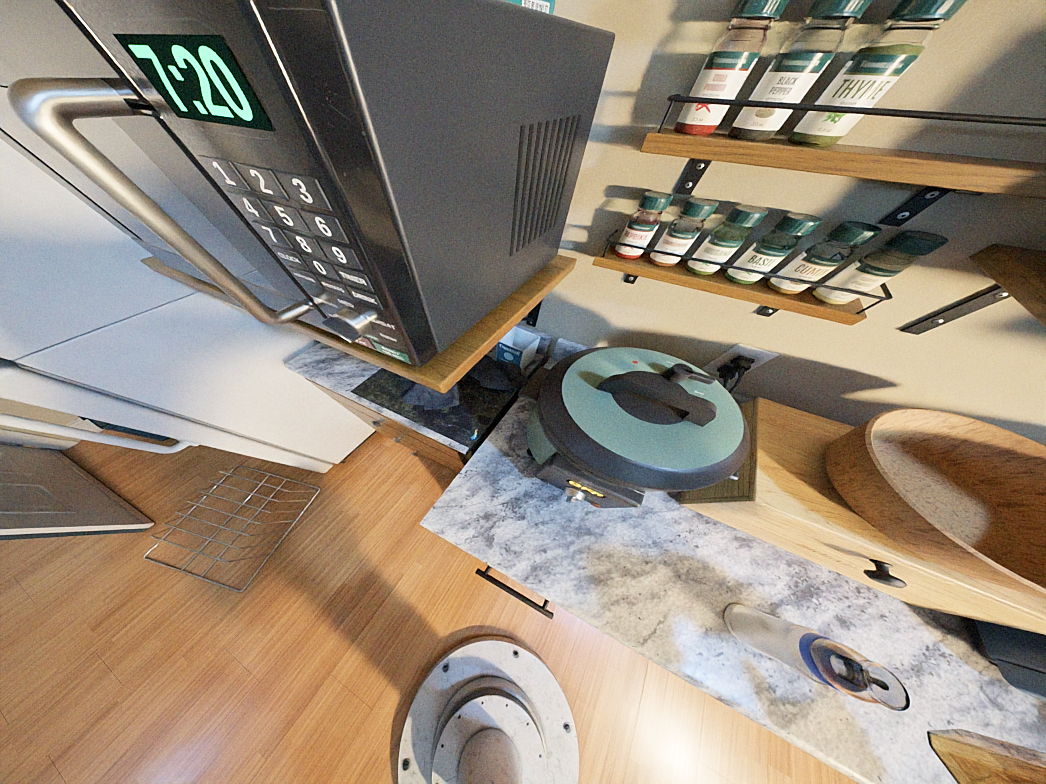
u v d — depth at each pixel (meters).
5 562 1.112
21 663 0.931
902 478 0.408
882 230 0.323
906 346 0.409
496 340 0.363
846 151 0.255
